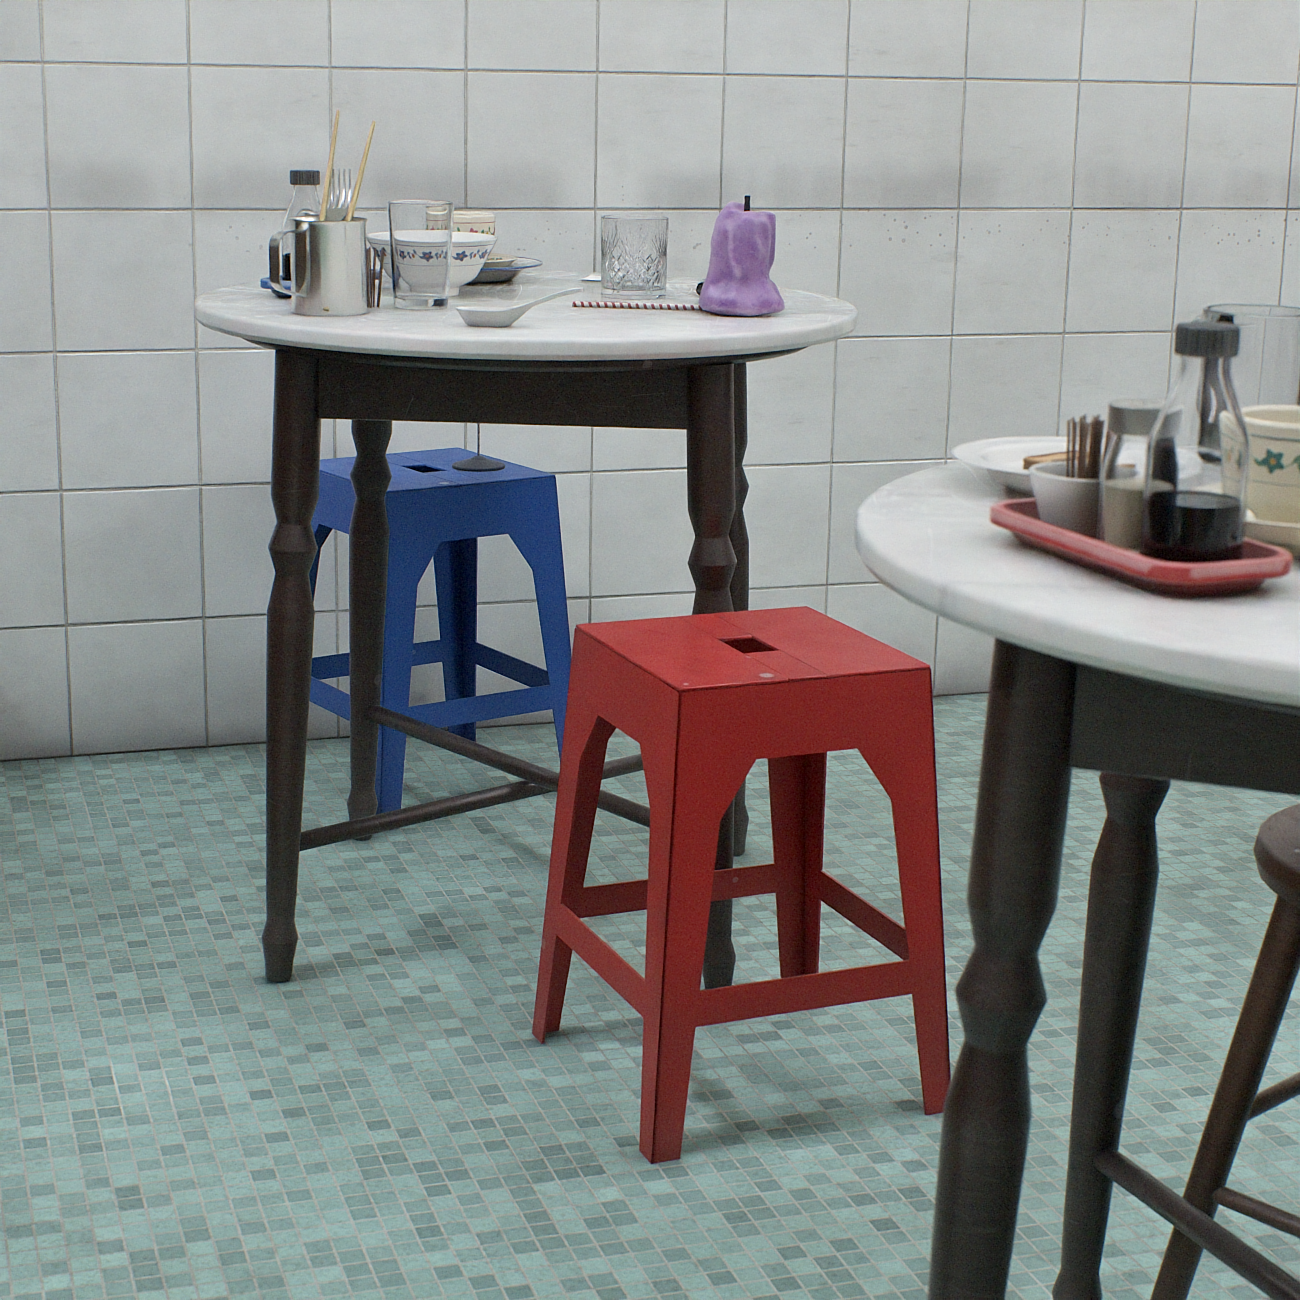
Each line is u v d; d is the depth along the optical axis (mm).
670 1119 2243
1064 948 2811
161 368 3392
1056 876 1343
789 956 2636
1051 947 2814
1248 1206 1837
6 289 3299
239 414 3443
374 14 3365
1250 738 1287
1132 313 3857
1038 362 3826
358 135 3400
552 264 3535
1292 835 1823
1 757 3455
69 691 3465
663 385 2495
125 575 3448
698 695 2180
